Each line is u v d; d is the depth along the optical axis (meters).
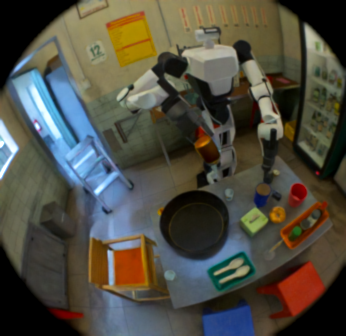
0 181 1.008
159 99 0.599
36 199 1.564
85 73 1.472
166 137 2.307
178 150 2.457
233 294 1.044
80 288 1.257
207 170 1.629
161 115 1.685
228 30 1.490
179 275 0.670
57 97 2.502
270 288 0.768
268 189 0.791
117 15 1.140
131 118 2.000
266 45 1.662
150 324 0.963
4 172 1.094
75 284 1.292
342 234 0.989
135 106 0.728
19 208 1.212
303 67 1.118
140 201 1.962
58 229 1.595
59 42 1.108
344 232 0.989
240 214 0.818
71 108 2.756
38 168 1.767
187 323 0.936
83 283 1.302
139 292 1.207
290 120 2.363
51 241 1.462
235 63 0.731
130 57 1.512
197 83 0.817
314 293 0.532
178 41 1.512
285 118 2.456
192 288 0.612
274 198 0.820
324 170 1.349
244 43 0.719
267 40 1.609
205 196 0.894
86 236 1.743
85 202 2.150
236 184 0.954
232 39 1.578
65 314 0.822
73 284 1.291
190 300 0.572
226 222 0.771
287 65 1.834
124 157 2.337
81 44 1.234
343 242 0.930
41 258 1.187
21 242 1.052
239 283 0.577
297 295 0.579
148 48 1.494
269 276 1.057
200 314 0.979
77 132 3.118
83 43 1.235
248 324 0.561
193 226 0.833
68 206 2.169
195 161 2.220
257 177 0.948
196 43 1.563
